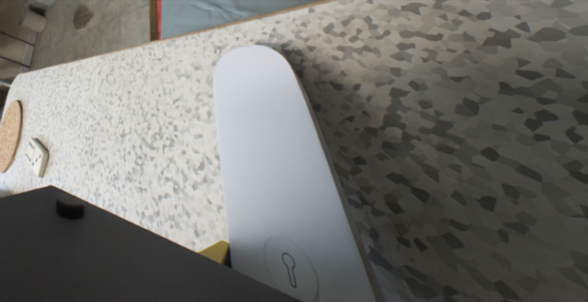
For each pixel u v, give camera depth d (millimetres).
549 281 58
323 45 107
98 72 241
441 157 74
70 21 1923
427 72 82
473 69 75
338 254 66
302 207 76
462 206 69
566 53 65
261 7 363
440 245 70
